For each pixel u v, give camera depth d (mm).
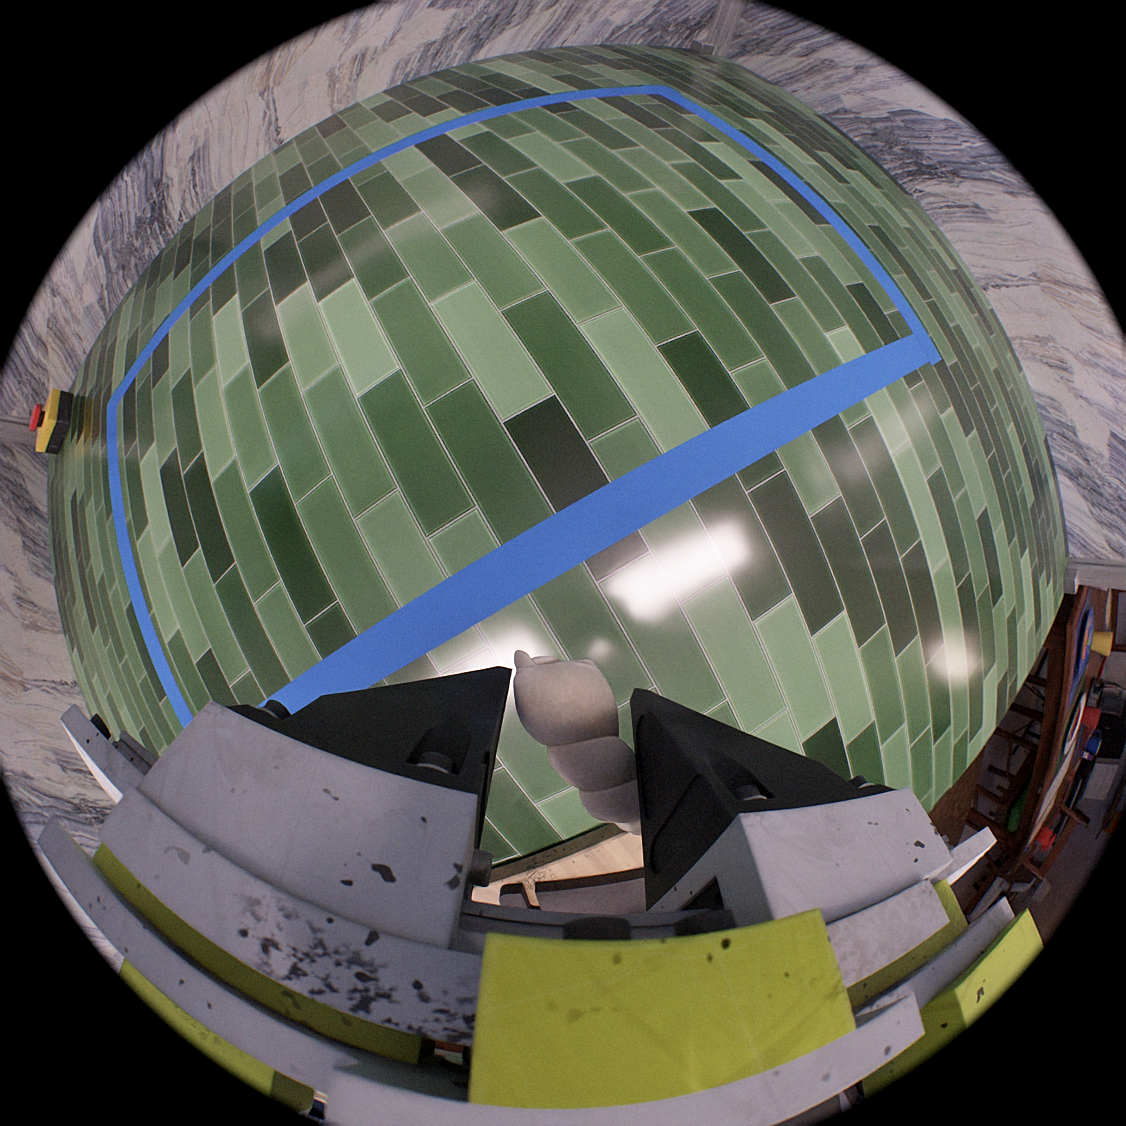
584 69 163
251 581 193
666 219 187
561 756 88
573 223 185
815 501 201
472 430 193
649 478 197
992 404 202
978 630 213
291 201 171
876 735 213
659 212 186
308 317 184
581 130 177
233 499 190
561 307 190
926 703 214
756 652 205
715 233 188
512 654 201
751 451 198
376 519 194
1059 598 222
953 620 211
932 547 206
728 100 171
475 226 183
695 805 58
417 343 189
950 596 209
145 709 195
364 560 195
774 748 72
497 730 72
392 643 198
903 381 198
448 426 193
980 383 200
